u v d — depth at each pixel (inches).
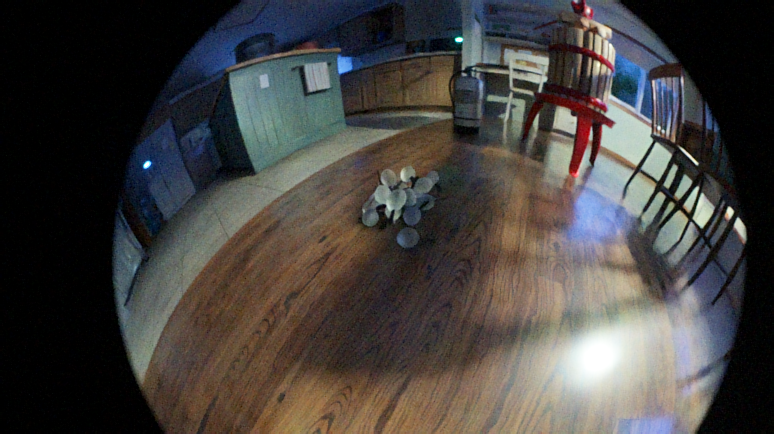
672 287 10.16
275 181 28.94
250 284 12.27
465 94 34.59
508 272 13.09
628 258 13.69
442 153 30.42
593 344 8.76
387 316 11.04
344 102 98.61
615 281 11.89
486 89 80.06
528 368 8.56
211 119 31.38
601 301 10.80
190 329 7.81
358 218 17.47
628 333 8.56
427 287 12.42
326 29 63.11
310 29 53.07
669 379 4.41
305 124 45.13
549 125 78.17
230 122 26.58
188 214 32.43
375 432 6.55
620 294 10.95
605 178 31.20
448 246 14.89
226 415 4.60
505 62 62.59
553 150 40.34
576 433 5.31
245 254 14.88
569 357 8.56
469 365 9.02
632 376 6.33
